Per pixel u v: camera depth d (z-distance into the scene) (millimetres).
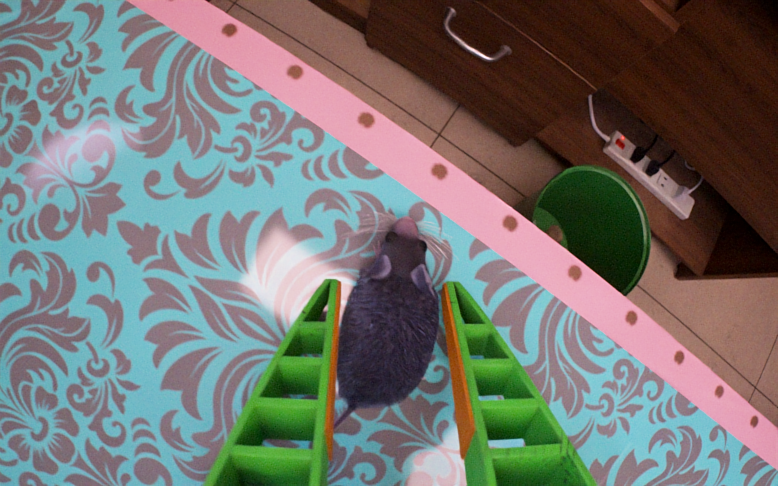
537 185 1075
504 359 133
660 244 1110
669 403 194
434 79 959
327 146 182
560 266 193
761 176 626
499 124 966
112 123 172
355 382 154
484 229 190
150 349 168
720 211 1010
